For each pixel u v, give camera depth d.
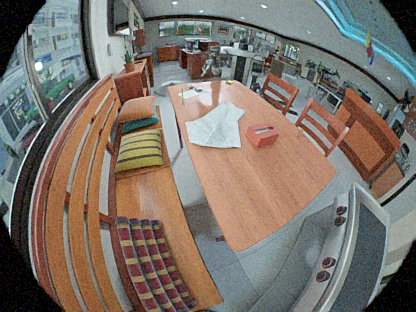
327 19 1.084
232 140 0.576
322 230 0.752
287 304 0.321
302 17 1.779
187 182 1.226
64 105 0.352
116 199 0.620
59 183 0.219
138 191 0.685
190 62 2.972
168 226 0.573
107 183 0.675
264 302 0.387
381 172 0.880
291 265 0.588
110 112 0.862
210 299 0.310
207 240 0.868
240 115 0.725
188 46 5.020
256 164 0.503
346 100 1.527
